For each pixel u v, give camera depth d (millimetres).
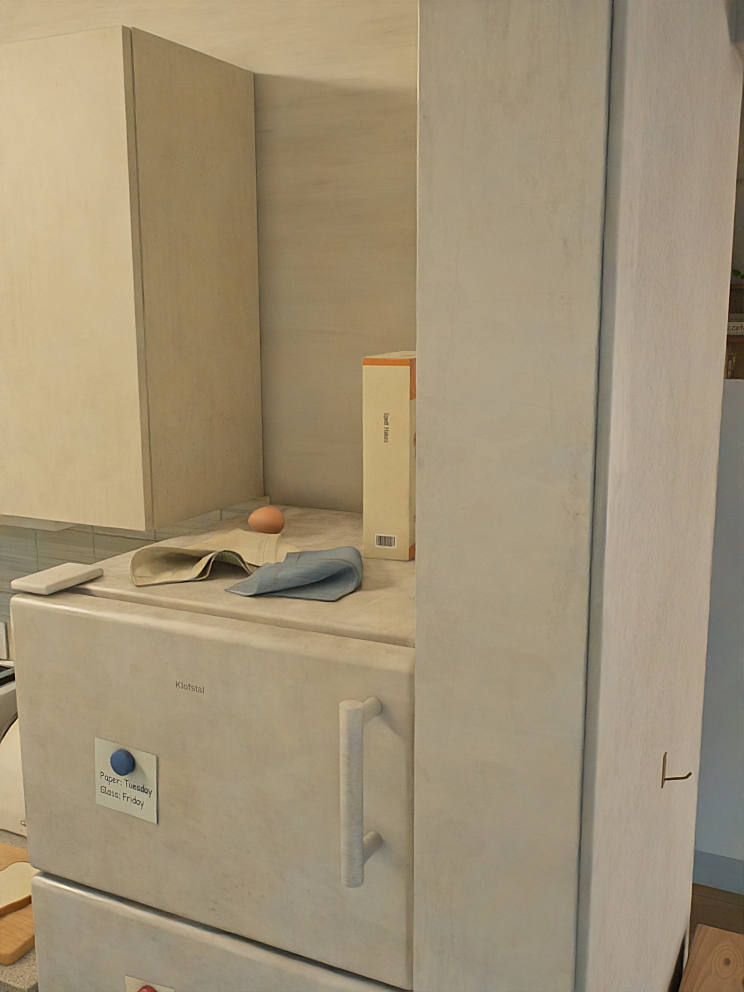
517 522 824
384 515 1321
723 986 1485
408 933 1011
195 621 1086
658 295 988
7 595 2054
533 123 763
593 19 730
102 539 1911
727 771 1844
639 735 1091
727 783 1848
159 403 1456
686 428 1216
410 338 1563
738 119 1419
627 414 835
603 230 760
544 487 808
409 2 1473
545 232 773
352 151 1553
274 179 1623
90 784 1178
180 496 1520
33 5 1780
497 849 884
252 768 1064
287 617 1090
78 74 1369
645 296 931
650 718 1148
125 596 1188
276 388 1689
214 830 1103
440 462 845
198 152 1492
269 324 1673
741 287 5343
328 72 1549
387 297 1569
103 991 1229
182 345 1494
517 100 765
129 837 1164
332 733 1010
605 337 774
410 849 993
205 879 1121
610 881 1007
